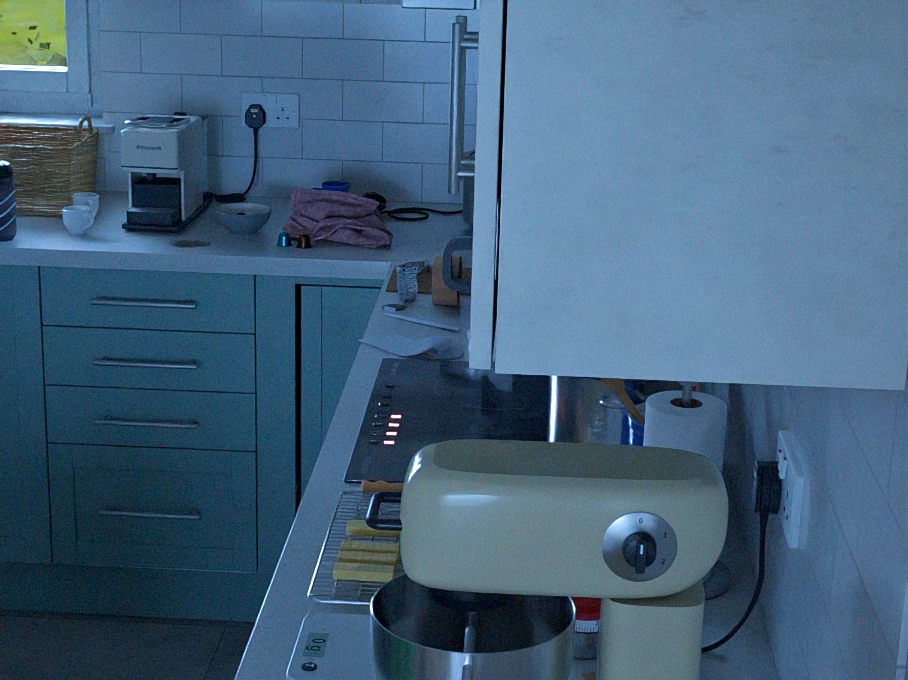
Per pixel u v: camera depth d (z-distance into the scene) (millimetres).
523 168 1269
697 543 1589
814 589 1746
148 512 3918
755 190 1265
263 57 4235
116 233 3921
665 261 1284
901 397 1371
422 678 1605
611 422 2491
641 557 1560
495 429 2714
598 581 1599
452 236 3980
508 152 1266
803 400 1868
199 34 4227
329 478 2511
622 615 1618
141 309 3818
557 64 1246
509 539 1589
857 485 1540
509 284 1295
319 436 3882
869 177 1258
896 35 1227
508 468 1603
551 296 1296
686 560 1593
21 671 3823
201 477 3935
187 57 4245
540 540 1588
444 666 1593
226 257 3752
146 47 4243
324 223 3883
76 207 3925
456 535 1592
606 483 1581
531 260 1289
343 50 4220
